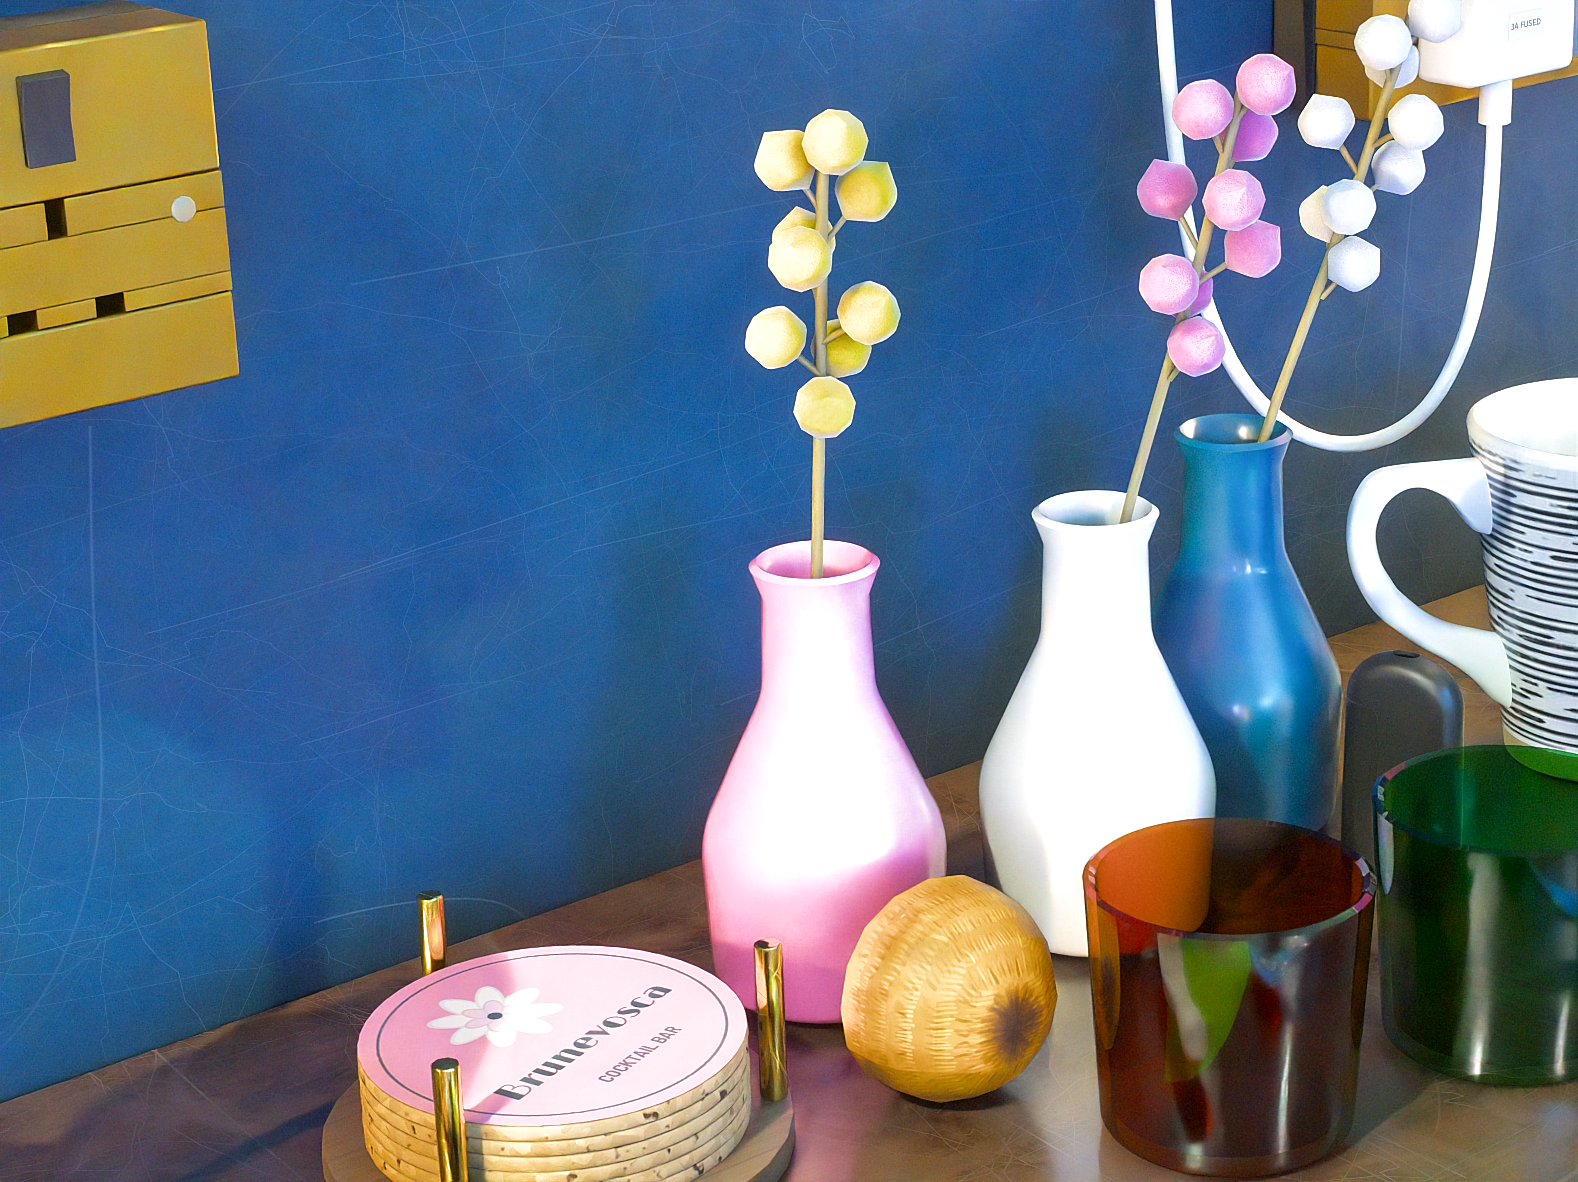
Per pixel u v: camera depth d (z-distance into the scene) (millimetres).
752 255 940
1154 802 885
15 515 817
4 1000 849
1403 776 854
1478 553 1175
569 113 889
